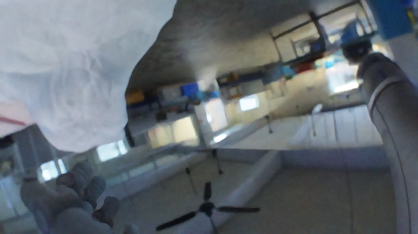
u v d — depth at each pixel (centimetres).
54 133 43.2
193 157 576.9
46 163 311.7
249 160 443.1
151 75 356.8
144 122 505.4
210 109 1080.1
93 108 44.1
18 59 18.9
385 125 8.8
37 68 26.6
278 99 874.0
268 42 347.3
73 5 18.9
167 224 162.1
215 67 481.6
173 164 529.6
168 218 283.3
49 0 14.6
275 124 784.1
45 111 33.3
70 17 21.4
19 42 16.8
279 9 185.8
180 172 538.8
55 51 27.5
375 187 131.0
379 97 10.4
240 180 281.6
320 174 249.4
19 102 46.3
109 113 51.2
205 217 212.5
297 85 756.3
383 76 10.3
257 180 288.1
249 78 851.0
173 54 273.0
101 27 28.8
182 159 551.3
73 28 24.7
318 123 535.0
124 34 38.0
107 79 41.5
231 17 190.9
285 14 204.5
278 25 248.2
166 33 189.7
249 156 439.5
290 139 389.7
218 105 1124.8
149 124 513.9
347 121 416.3
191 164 567.7
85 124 53.1
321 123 520.0
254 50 395.1
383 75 10.4
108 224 8.9
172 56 281.4
